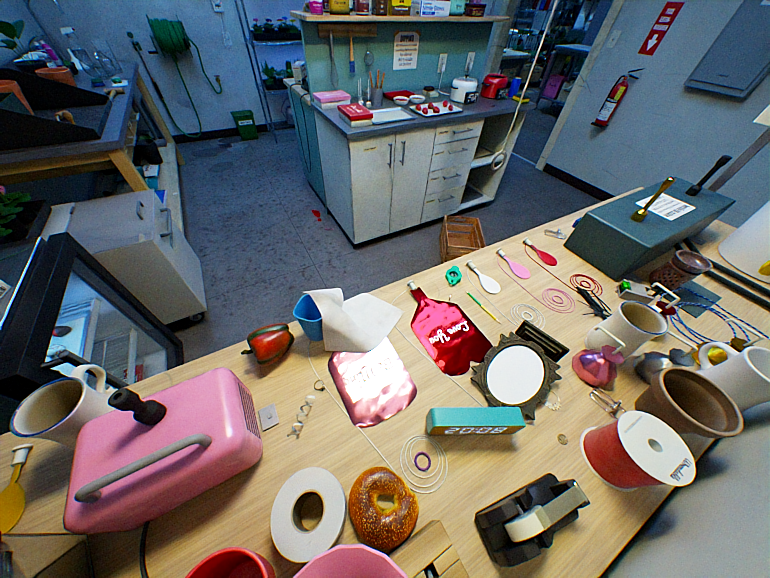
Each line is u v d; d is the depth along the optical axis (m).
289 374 0.553
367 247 2.203
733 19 1.758
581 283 0.753
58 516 0.398
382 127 1.536
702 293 0.748
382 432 0.488
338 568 0.104
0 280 0.704
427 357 0.590
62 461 0.442
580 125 2.780
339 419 0.500
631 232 0.711
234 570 0.362
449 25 1.911
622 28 2.284
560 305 0.703
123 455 0.343
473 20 1.832
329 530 0.354
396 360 0.577
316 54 1.659
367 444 0.474
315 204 2.600
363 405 0.514
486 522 0.379
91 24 2.528
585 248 0.807
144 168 2.306
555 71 4.745
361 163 1.643
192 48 2.933
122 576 0.361
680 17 2.003
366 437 0.480
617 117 2.505
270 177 2.922
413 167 1.855
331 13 1.505
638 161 2.480
